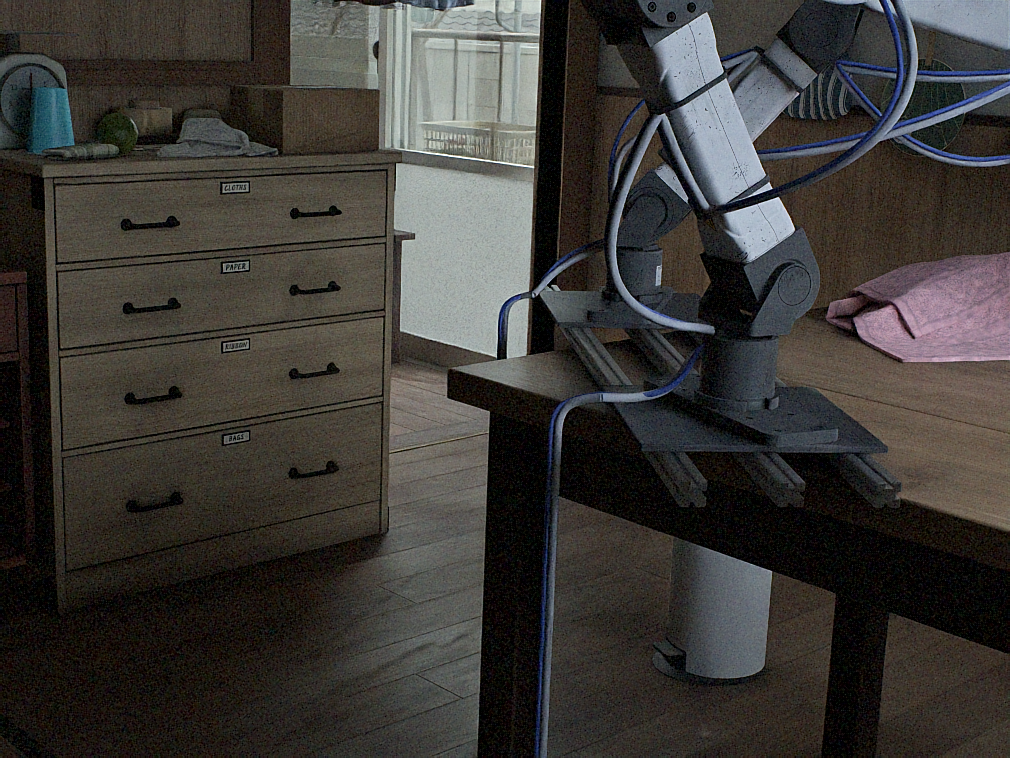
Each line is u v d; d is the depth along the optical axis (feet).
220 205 9.097
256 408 9.562
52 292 8.461
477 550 10.232
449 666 8.377
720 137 3.854
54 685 7.952
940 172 10.984
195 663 8.287
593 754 7.427
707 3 3.717
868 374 5.105
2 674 8.059
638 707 7.959
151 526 9.199
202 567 9.539
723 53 12.297
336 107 9.615
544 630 4.288
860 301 5.953
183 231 8.959
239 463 9.555
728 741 7.616
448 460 12.305
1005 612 3.734
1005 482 3.912
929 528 3.695
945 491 3.813
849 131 11.506
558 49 13.106
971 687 8.364
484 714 5.197
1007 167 10.596
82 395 8.714
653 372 5.011
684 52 3.727
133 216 8.716
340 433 10.063
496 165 14.560
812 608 9.429
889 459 4.084
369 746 7.421
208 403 9.310
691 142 3.831
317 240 9.635
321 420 9.935
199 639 8.606
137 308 8.745
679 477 3.612
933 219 11.075
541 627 4.283
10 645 8.429
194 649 8.468
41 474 8.789
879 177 11.364
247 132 9.604
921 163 11.089
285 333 9.602
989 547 3.580
